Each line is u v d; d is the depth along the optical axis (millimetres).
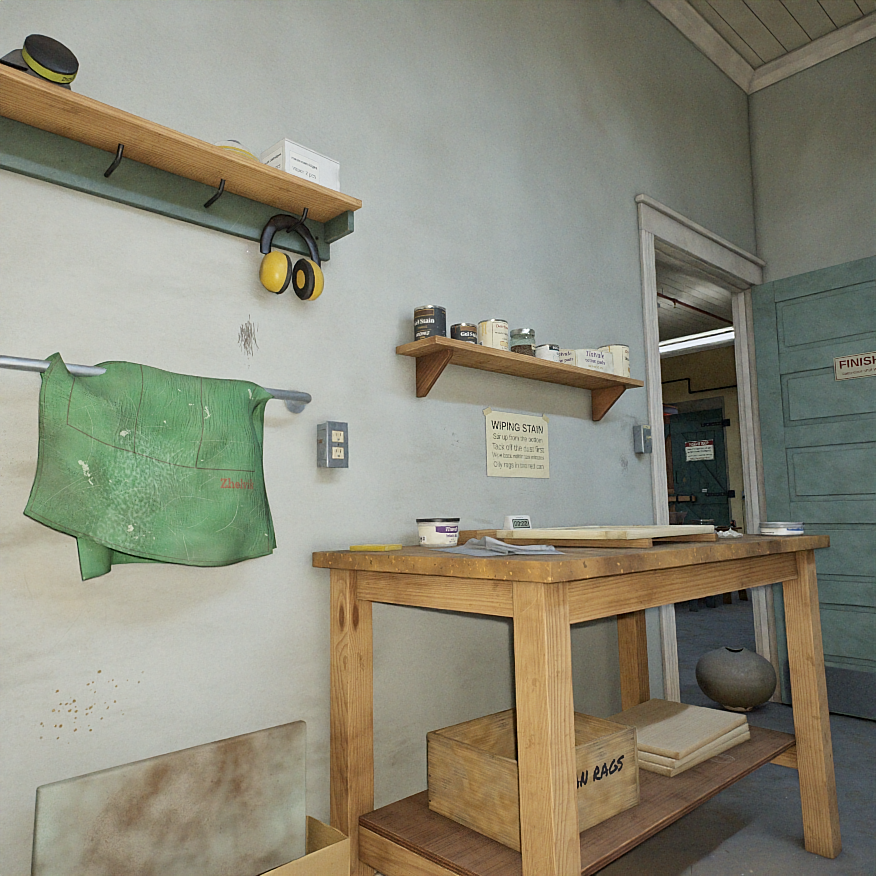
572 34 2626
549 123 2472
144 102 1461
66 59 1203
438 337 1765
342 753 1536
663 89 3100
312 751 1592
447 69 2124
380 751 1722
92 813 1204
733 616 6112
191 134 1527
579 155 2588
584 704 2306
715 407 9571
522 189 2330
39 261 1296
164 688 1379
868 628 3112
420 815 1519
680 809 1531
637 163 2884
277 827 1421
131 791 1247
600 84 2735
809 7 3261
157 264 1446
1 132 1256
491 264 2185
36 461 1261
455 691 1913
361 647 1570
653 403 2766
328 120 1790
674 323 8600
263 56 1673
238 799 1372
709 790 1628
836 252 3407
